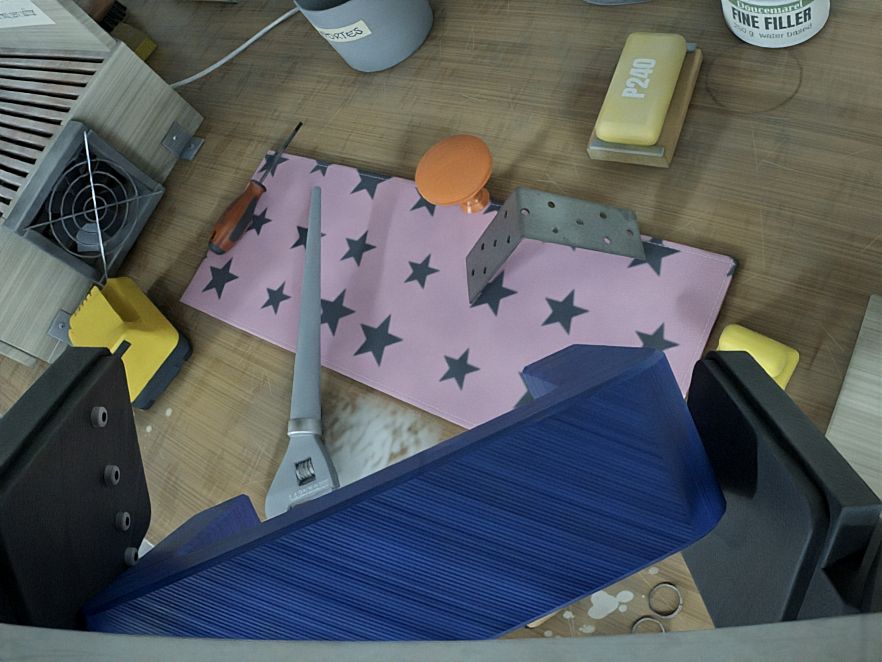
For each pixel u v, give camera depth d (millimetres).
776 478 78
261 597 79
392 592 79
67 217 648
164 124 738
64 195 640
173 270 692
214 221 696
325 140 677
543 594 80
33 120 688
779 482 77
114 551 94
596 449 81
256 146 716
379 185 617
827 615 69
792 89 498
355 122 670
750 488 84
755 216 473
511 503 80
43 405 81
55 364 91
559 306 501
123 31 906
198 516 127
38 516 73
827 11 498
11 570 68
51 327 694
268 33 795
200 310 649
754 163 488
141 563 98
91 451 88
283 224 646
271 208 662
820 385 413
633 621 404
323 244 616
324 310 586
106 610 78
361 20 622
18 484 70
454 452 81
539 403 87
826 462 75
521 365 495
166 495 583
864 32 491
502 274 531
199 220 706
